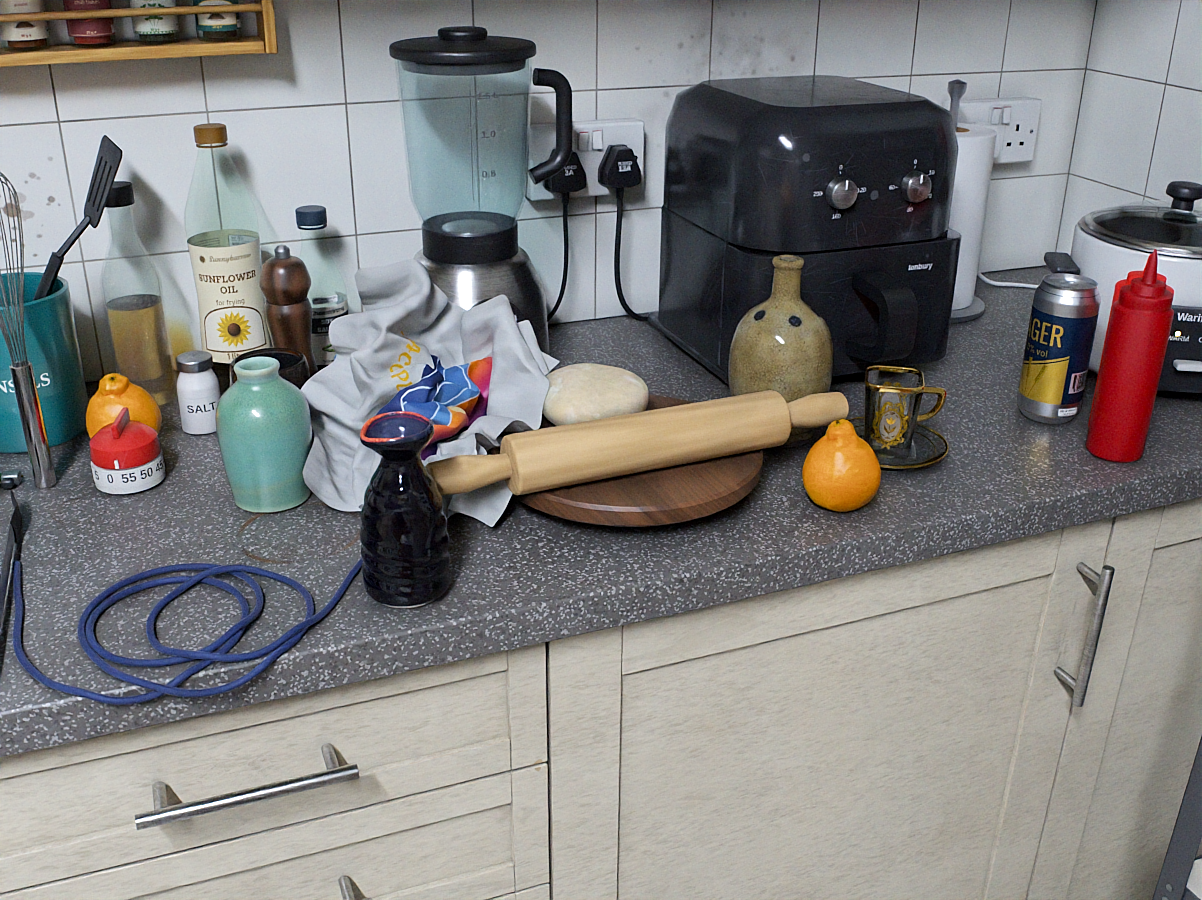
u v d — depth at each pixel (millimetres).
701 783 1106
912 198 1208
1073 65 1642
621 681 1018
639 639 998
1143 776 1384
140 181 1255
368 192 1351
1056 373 1203
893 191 1212
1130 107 1588
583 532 1018
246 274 1244
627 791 1074
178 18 1204
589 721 1015
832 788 1179
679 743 1074
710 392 1306
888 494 1086
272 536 1007
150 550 983
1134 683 1300
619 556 982
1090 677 1255
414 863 1015
